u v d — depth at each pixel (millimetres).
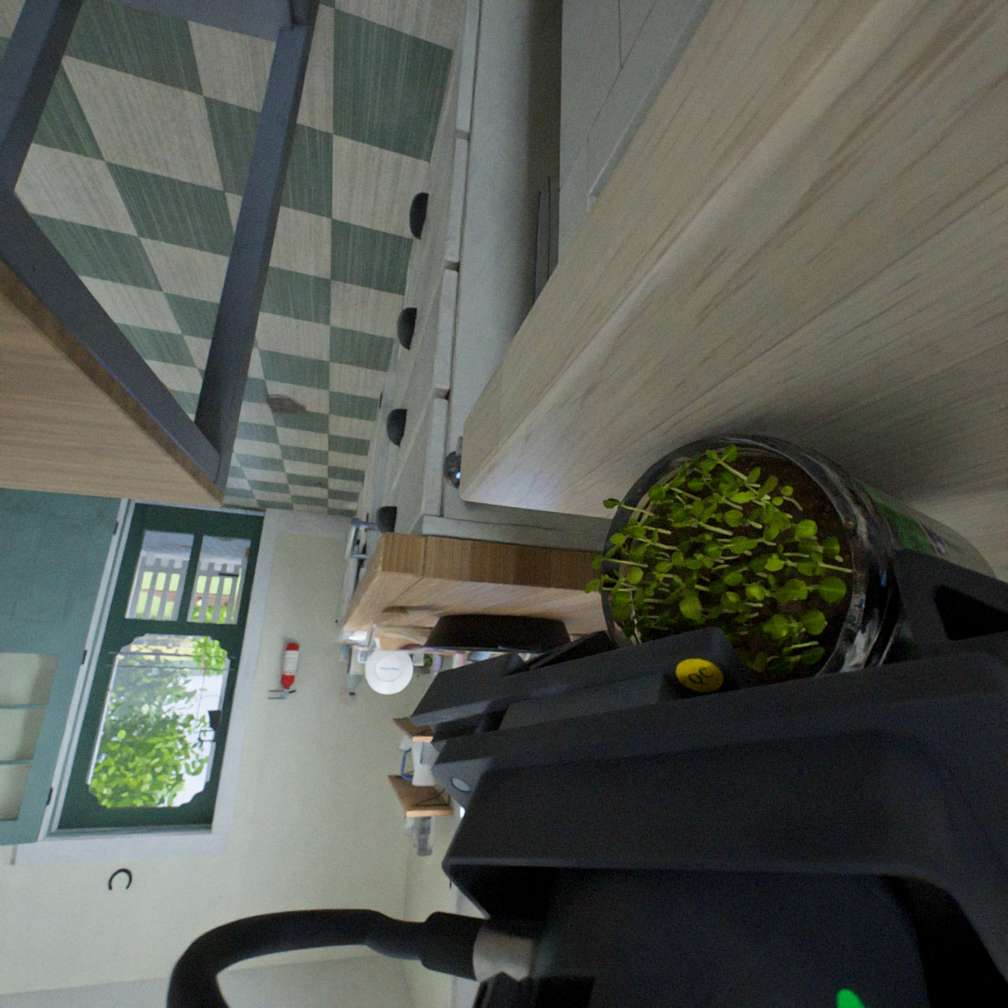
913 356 120
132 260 1468
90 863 3141
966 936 88
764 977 67
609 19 264
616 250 114
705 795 82
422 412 645
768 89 74
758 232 88
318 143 1110
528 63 730
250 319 651
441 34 908
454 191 652
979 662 70
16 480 546
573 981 76
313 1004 2923
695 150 90
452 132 698
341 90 1005
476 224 636
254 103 1035
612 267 115
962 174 77
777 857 69
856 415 149
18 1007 2800
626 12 246
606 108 254
